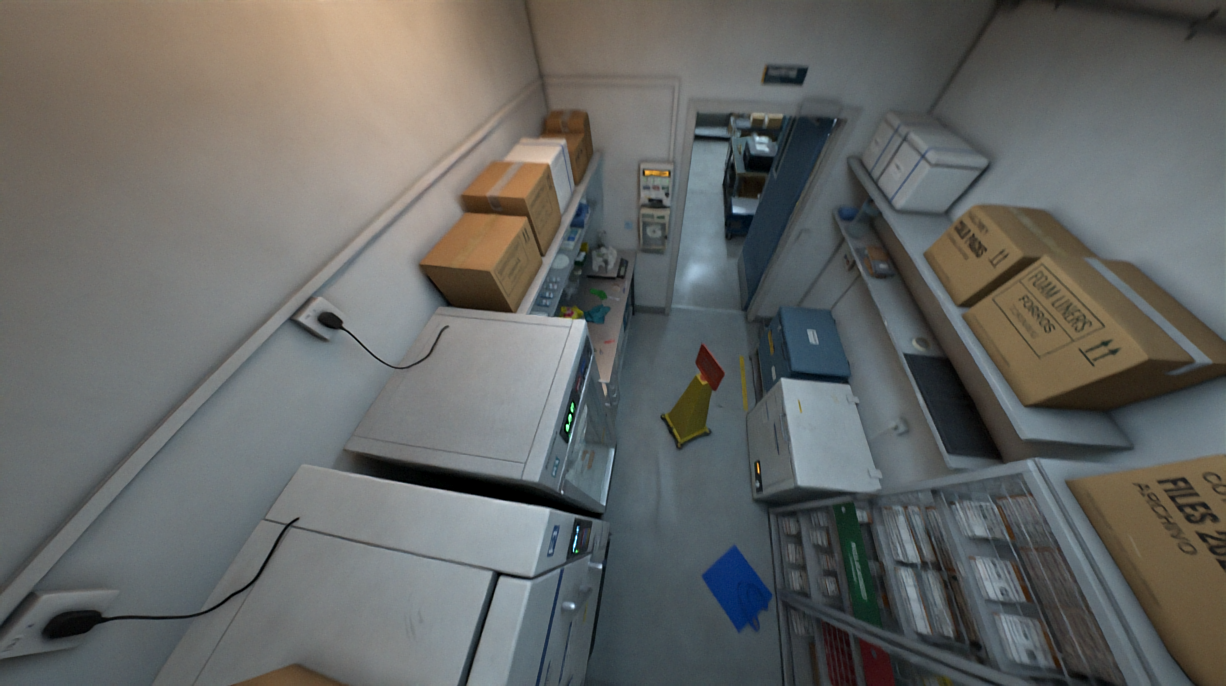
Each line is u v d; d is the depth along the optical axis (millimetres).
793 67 1595
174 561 523
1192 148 728
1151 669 482
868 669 1127
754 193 4344
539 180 1261
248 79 564
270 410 668
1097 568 582
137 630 475
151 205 466
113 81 410
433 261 1025
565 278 1876
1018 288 914
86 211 403
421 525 626
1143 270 813
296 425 725
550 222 1430
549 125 1797
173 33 460
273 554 591
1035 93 1131
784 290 3007
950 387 1328
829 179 2063
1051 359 817
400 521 630
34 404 373
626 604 2011
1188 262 727
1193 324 682
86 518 415
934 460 1441
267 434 665
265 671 484
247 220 595
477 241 1087
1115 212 883
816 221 2340
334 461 827
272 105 609
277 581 563
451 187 1174
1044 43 1102
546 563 655
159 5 440
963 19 1345
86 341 415
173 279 502
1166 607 504
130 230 447
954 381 1346
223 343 578
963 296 1100
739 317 3529
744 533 2250
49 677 383
